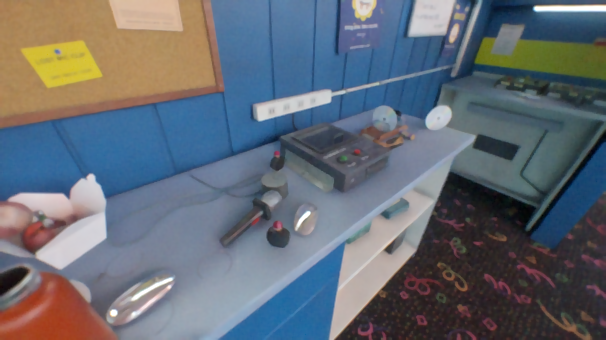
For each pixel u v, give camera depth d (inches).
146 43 22.84
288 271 19.26
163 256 20.19
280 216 24.53
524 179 75.34
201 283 18.24
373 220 46.28
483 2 71.18
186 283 18.21
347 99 48.10
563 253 64.47
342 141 32.46
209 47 26.58
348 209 25.66
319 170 29.25
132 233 22.22
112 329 15.46
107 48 21.21
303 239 22.06
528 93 65.76
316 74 39.91
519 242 67.36
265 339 22.93
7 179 21.25
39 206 20.59
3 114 18.88
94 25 20.10
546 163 70.54
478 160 83.95
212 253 20.55
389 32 47.95
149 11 21.97
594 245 67.04
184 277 18.62
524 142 72.75
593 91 61.81
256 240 21.84
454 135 42.86
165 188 28.05
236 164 32.91
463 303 52.46
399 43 51.79
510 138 75.02
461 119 83.66
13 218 17.51
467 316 50.16
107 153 25.33
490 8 76.55
